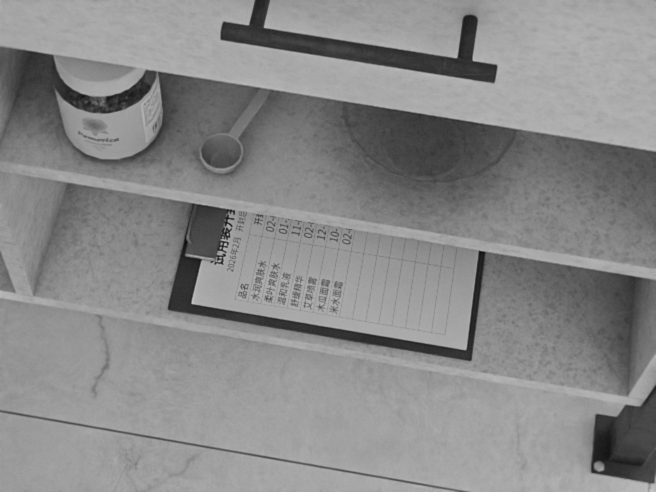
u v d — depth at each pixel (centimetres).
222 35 81.5
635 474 148.1
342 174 116.8
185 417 150.1
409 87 90.4
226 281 137.8
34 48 93.9
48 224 138.0
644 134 90.6
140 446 148.3
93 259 139.0
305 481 147.1
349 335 135.6
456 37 84.8
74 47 92.9
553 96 88.6
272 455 148.3
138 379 152.0
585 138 92.2
